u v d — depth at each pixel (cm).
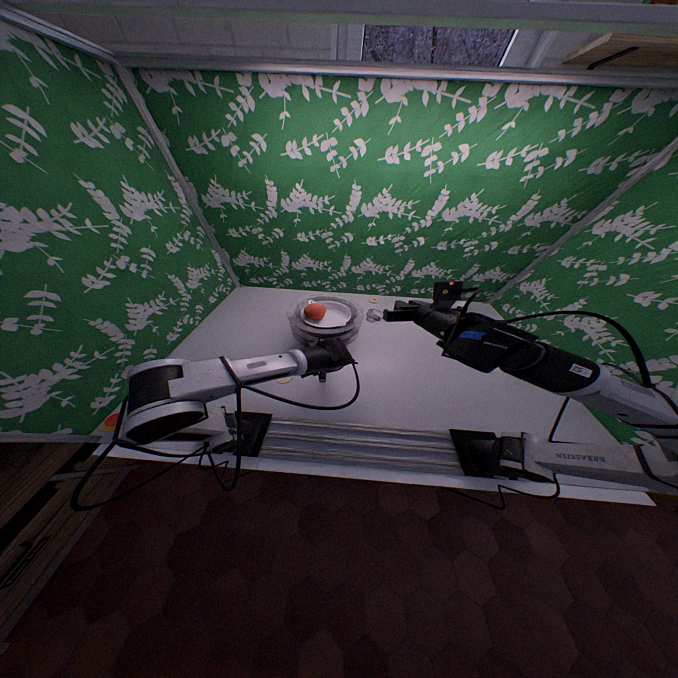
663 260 50.7
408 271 94.1
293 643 63.0
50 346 41.6
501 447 41.4
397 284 102.1
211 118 53.4
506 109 48.1
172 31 71.9
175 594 69.1
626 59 67.4
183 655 60.8
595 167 56.2
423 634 65.1
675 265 48.7
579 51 66.4
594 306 63.3
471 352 20.3
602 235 63.6
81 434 48.9
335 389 63.5
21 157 35.1
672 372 47.2
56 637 62.2
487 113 48.9
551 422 58.0
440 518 86.8
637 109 46.6
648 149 52.3
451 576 74.6
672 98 44.8
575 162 55.6
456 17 29.1
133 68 46.9
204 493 90.1
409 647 63.3
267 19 31.5
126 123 49.9
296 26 69.3
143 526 81.4
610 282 60.2
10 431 37.8
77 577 71.1
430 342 82.4
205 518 83.9
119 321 54.1
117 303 53.1
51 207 39.3
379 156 57.7
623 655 63.7
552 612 69.4
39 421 41.4
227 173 64.3
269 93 48.7
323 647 62.7
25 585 62.8
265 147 57.8
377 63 42.8
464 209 68.4
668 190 51.3
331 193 67.2
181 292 73.7
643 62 68.6
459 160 57.1
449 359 75.5
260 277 105.2
